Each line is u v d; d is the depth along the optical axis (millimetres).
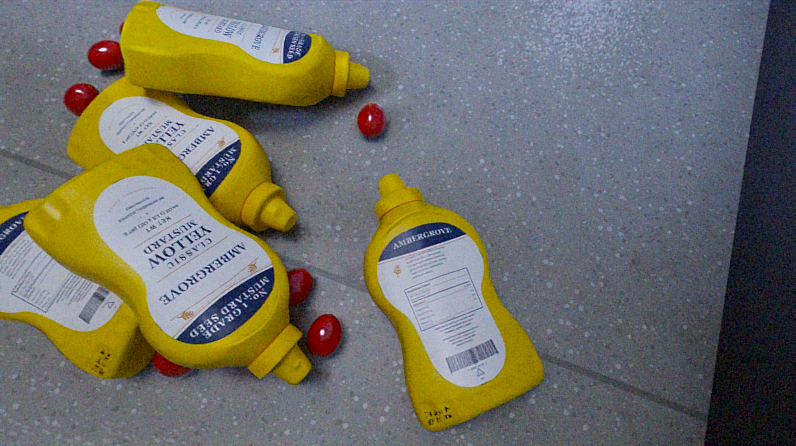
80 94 390
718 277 370
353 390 339
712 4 463
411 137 409
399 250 319
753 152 401
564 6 460
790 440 271
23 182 392
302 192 391
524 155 405
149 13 332
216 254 286
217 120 359
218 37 343
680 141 411
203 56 333
